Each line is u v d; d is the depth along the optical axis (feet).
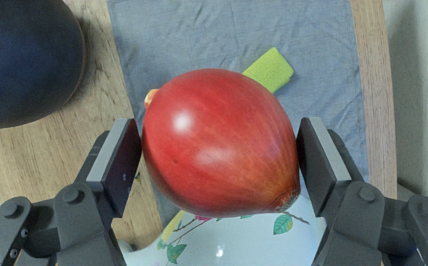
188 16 1.085
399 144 1.917
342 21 1.095
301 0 1.077
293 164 0.330
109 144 0.310
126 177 0.330
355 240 0.195
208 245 0.749
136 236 1.286
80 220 0.225
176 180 0.319
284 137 0.326
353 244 0.188
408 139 1.799
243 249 0.711
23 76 0.687
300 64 1.130
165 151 0.318
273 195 0.317
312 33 1.105
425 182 1.677
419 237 0.210
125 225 1.273
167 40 1.104
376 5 1.084
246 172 0.303
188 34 1.100
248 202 0.320
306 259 0.694
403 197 1.672
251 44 1.111
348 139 1.198
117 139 0.317
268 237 0.721
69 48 0.836
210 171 0.301
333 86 1.150
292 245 0.709
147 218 1.267
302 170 0.360
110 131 0.330
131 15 1.082
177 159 0.309
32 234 0.231
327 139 0.312
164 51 1.113
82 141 1.188
